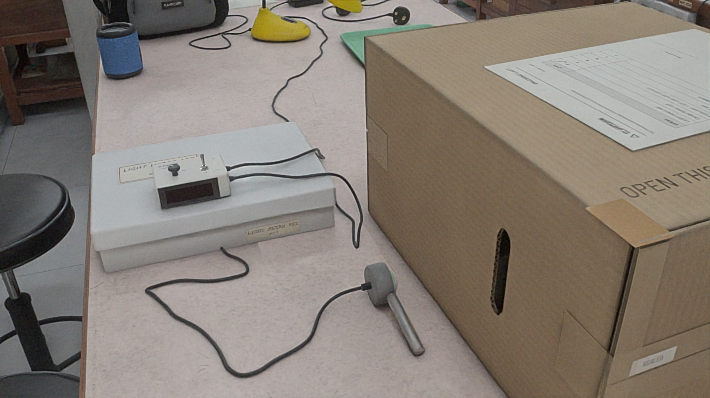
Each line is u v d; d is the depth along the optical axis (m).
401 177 0.759
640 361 0.466
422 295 0.753
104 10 1.629
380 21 1.685
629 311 0.434
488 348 0.635
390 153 0.777
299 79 1.347
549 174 0.485
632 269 0.418
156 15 1.570
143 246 0.802
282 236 0.859
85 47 2.398
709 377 0.517
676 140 0.527
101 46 1.346
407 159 0.732
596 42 0.738
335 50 1.497
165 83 1.350
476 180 0.591
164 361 0.673
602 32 0.770
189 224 0.803
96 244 0.776
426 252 0.734
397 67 0.705
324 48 1.512
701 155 0.504
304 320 0.722
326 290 0.765
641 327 0.448
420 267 0.761
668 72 0.652
